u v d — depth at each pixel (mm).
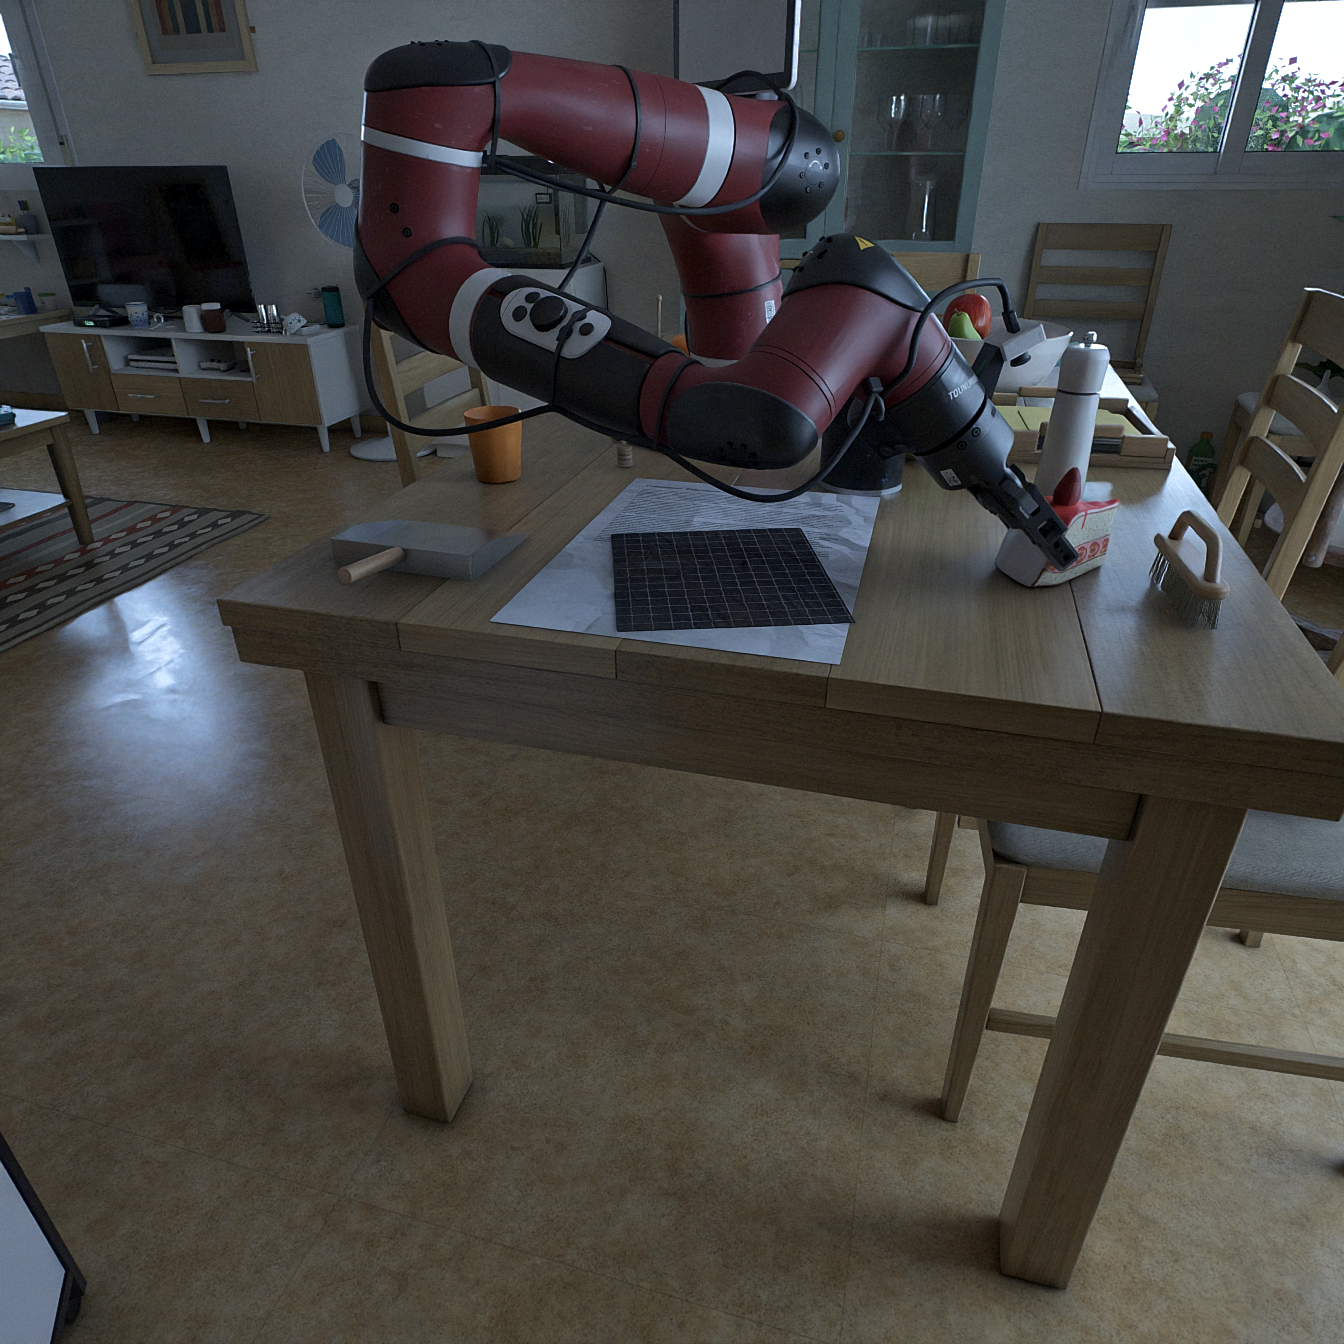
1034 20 2930
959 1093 1163
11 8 3812
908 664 712
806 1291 1014
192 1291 1019
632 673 743
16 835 1716
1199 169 3027
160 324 3937
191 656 2337
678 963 1431
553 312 737
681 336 1765
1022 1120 1193
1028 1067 1263
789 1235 1067
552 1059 1279
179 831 1723
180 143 3891
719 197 939
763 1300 1007
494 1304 1005
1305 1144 1161
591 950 1456
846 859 1641
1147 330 3170
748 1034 1314
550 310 738
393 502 1061
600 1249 1055
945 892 1565
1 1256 818
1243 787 651
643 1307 1001
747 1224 1079
